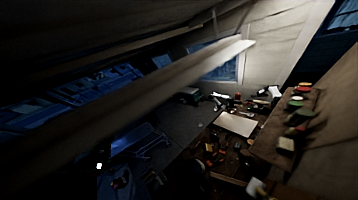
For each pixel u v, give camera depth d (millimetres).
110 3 251
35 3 173
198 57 341
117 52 690
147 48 1780
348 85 433
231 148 909
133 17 387
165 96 248
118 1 256
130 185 1535
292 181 390
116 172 1802
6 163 158
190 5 512
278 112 680
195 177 694
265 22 818
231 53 386
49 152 174
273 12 747
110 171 437
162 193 790
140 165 1767
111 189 1576
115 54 687
